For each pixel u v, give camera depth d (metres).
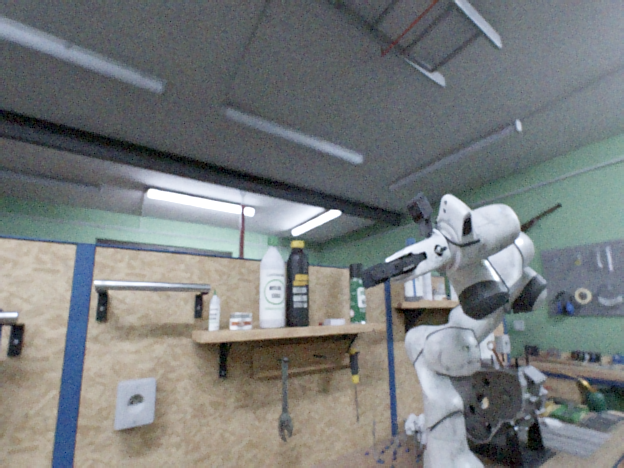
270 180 3.571
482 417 1.163
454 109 2.382
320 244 6.809
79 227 4.337
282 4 1.548
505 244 0.608
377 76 2.033
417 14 1.613
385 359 1.330
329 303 1.195
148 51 1.809
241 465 0.919
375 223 5.430
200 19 1.619
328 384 1.140
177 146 2.835
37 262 0.715
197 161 3.098
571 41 1.792
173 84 2.072
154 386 0.771
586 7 1.591
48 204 4.174
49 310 0.716
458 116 2.469
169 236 5.011
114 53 1.819
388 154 3.048
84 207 4.377
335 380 1.161
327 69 1.967
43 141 2.400
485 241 0.592
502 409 1.107
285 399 0.950
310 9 1.576
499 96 2.245
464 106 2.349
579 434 1.269
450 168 3.372
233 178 3.331
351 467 1.036
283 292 0.960
